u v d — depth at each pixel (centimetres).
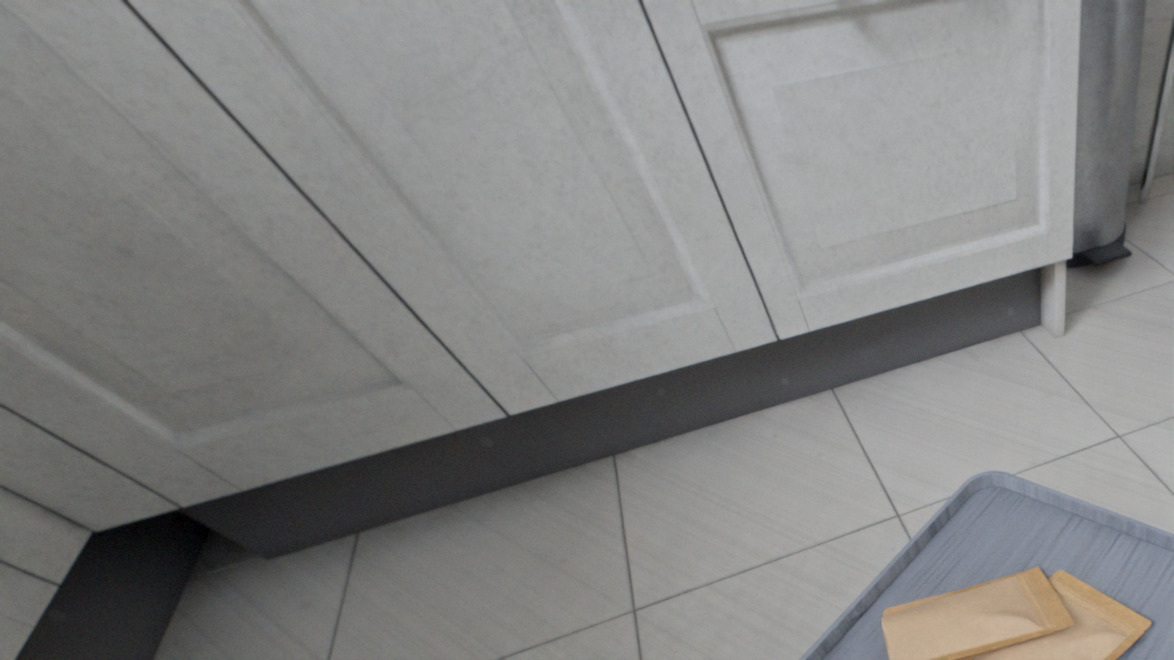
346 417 60.1
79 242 45.1
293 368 55.7
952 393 85.3
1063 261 82.9
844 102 58.2
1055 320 89.6
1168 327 92.3
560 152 52.4
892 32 56.2
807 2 51.9
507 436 73.5
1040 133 68.2
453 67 46.4
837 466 77.3
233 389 55.1
